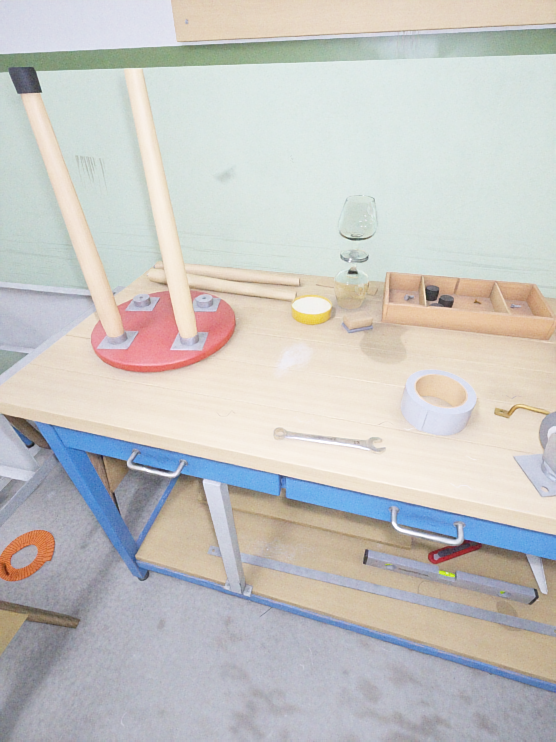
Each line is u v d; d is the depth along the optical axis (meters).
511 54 0.673
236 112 0.846
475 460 0.539
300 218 0.956
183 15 0.751
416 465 0.535
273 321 0.850
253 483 0.669
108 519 0.971
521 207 0.814
